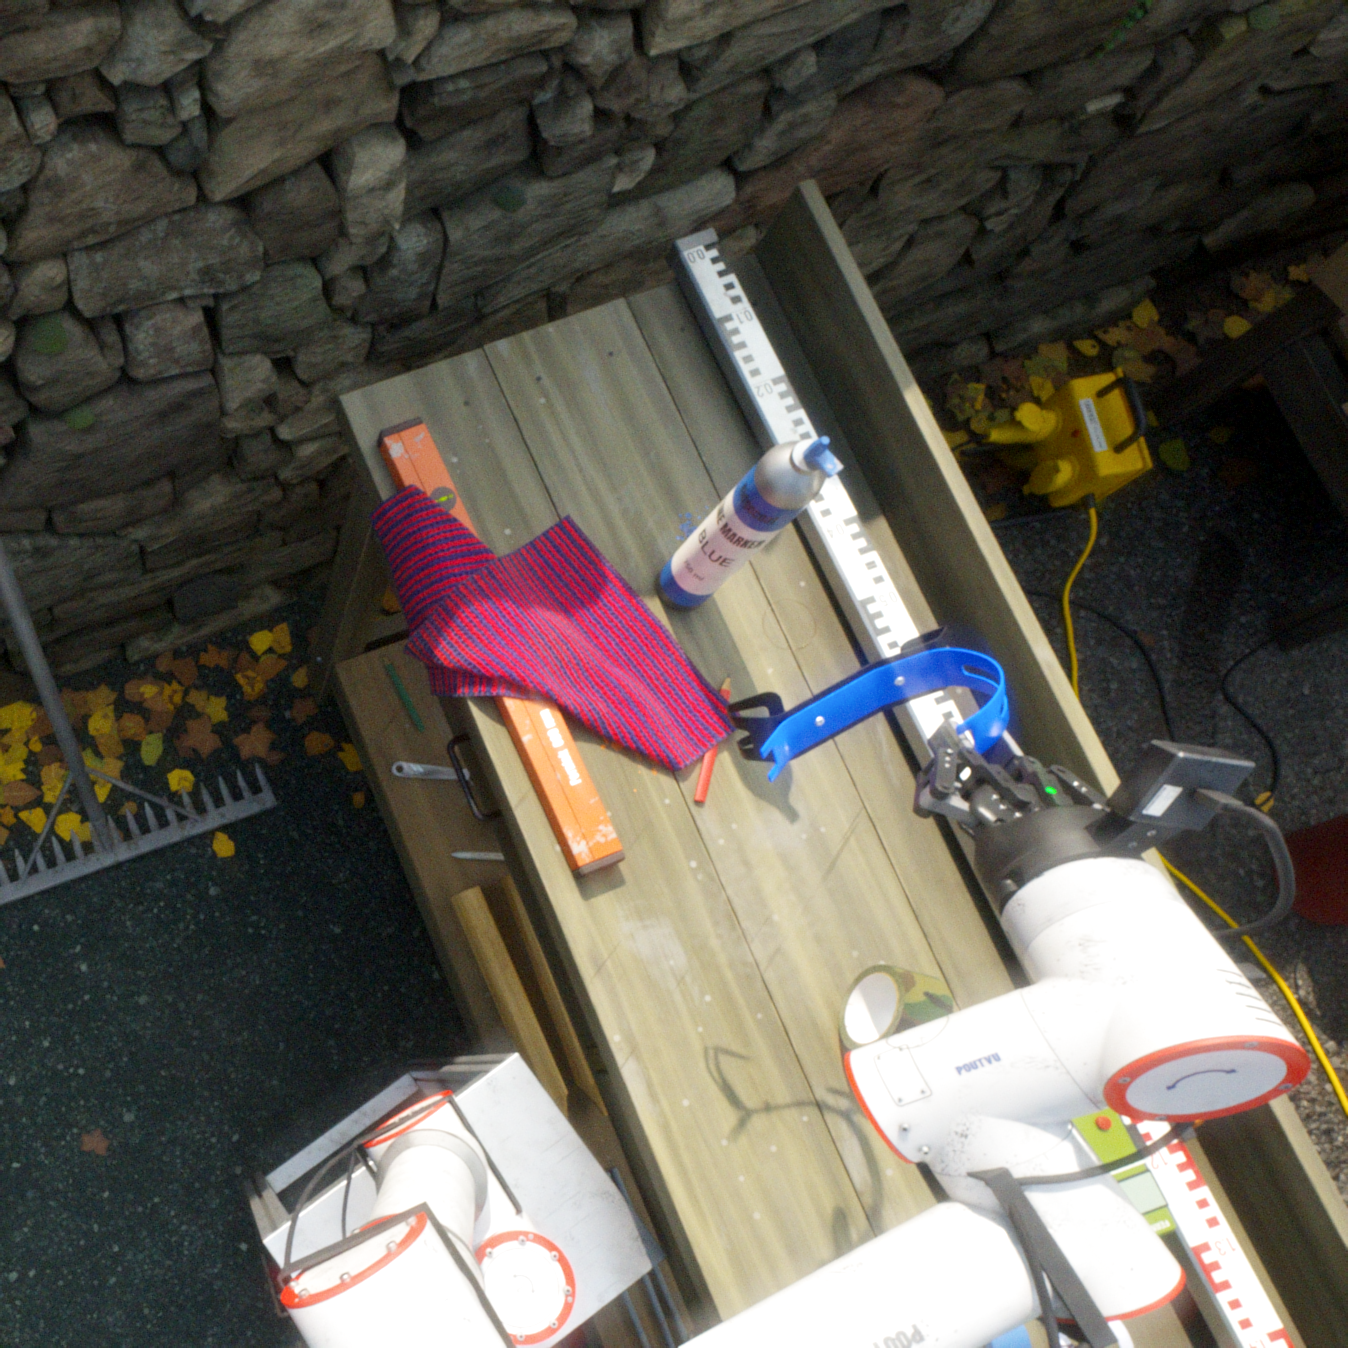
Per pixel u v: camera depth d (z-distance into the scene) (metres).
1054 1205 0.558
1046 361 2.055
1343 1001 1.868
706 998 1.083
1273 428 2.033
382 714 1.765
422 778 1.748
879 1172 1.054
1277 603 1.980
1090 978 0.540
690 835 1.109
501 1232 0.987
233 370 1.343
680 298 1.203
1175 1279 0.551
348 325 1.345
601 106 1.148
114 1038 1.890
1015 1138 0.563
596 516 1.164
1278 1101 0.971
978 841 0.638
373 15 0.960
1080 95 1.426
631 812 1.113
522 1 1.004
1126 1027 0.515
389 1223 0.664
